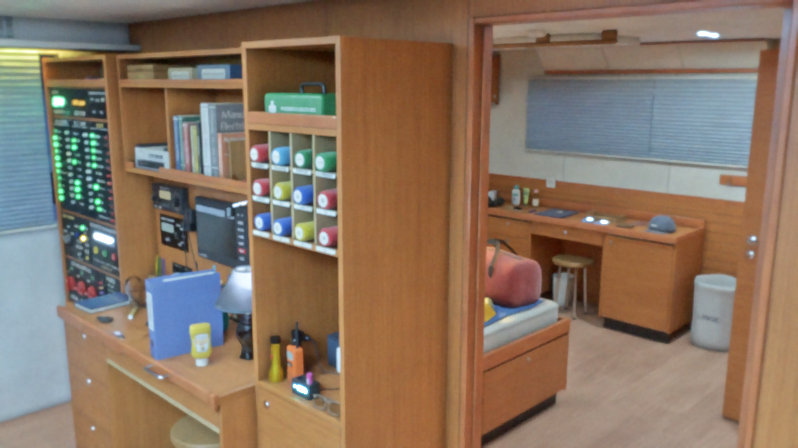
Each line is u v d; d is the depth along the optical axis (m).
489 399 3.418
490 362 3.376
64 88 3.503
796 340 1.556
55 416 3.812
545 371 3.766
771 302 1.581
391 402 2.145
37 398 3.866
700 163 4.967
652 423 3.756
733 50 4.630
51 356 3.888
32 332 3.797
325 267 2.448
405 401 2.192
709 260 5.050
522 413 3.754
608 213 5.531
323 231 1.946
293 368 2.255
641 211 5.340
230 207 2.523
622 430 3.679
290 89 2.234
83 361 3.035
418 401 2.238
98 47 3.334
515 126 6.053
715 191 4.952
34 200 3.691
